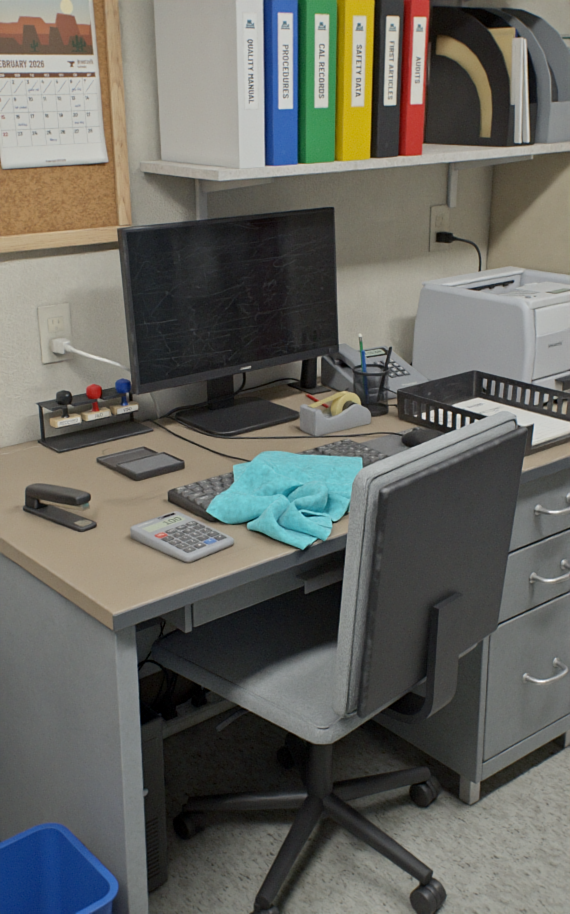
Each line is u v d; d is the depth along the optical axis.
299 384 2.591
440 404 2.225
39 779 1.866
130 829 1.646
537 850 2.152
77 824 1.777
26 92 2.011
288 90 2.058
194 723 2.548
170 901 2.025
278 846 2.160
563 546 2.217
